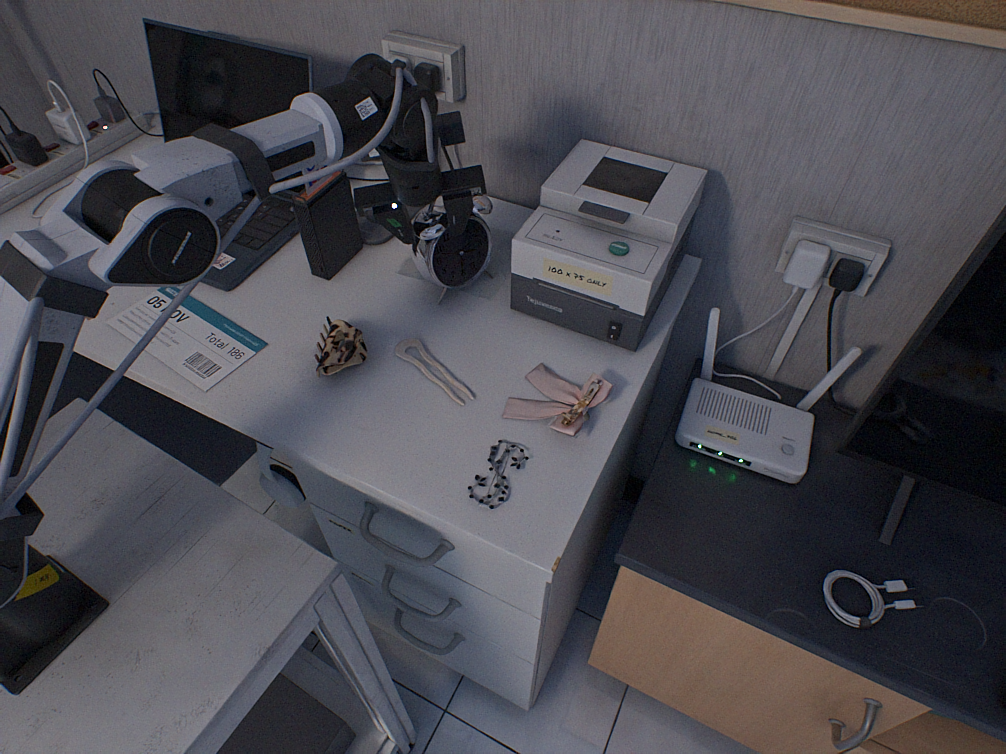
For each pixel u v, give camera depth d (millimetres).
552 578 620
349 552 983
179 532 606
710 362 976
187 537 602
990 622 776
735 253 937
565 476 682
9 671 512
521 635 869
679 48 779
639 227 764
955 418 749
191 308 854
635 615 955
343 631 659
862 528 860
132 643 537
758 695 946
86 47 1314
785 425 933
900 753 902
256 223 959
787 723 966
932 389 737
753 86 769
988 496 805
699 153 858
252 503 1502
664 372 1177
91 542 599
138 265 420
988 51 644
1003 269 612
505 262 922
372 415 737
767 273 935
